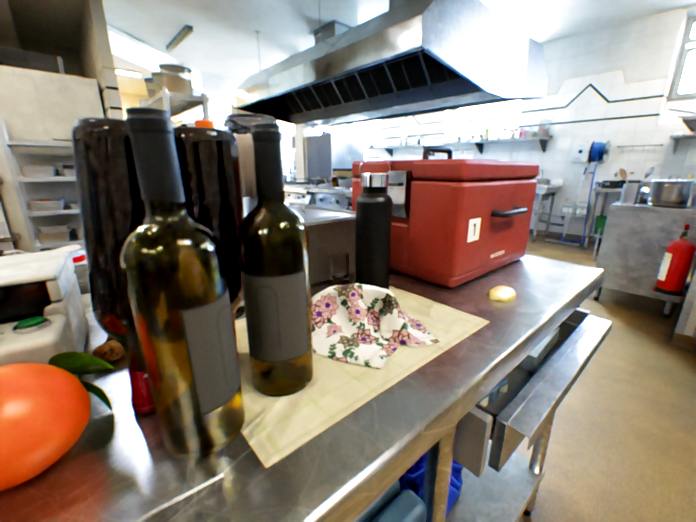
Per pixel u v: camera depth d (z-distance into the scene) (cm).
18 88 385.1
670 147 440.9
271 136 31.0
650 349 213.6
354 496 27.2
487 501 95.4
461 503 94.8
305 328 36.4
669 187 246.4
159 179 23.9
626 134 472.0
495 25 308.4
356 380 40.3
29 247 420.8
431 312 59.5
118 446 30.7
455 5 263.2
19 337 33.2
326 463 29.1
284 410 35.3
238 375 31.2
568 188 538.6
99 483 27.1
